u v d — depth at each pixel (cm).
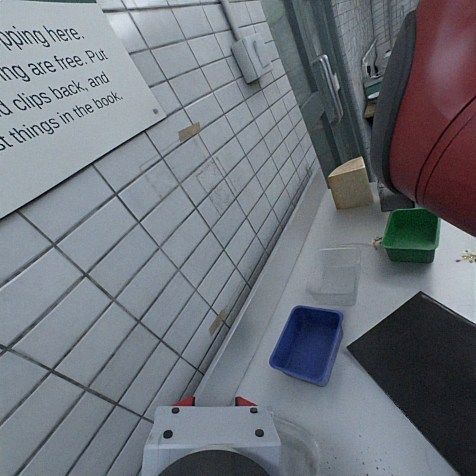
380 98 14.8
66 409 25.5
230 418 16.5
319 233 67.5
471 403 27.4
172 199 38.4
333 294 50.1
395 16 230.6
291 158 71.1
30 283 23.6
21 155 23.1
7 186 22.2
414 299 39.5
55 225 25.6
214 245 45.2
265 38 63.6
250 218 54.1
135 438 31.2
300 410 36.0
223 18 49.8
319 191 78.5
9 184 22.3
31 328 23.5
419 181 13.3
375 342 37.5
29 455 23.3
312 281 55.6
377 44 248.6
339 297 48.8
